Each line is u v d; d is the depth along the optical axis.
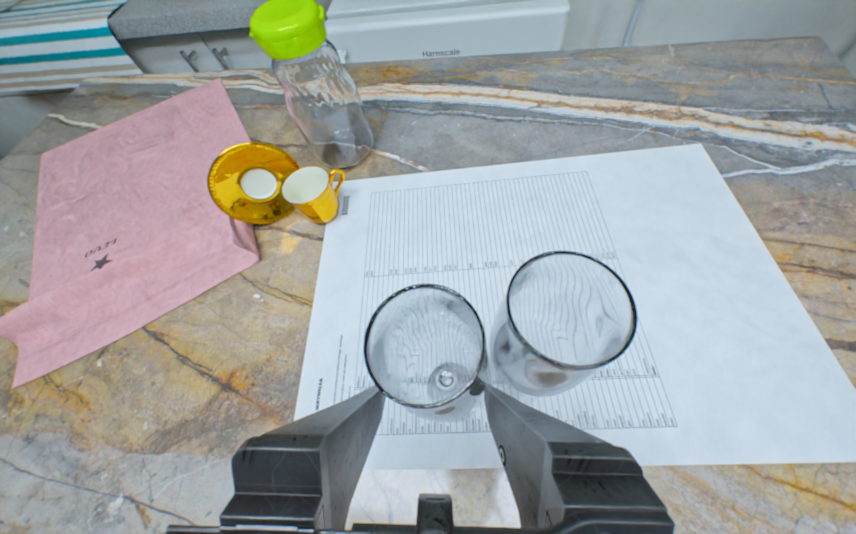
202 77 0.677
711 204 0.384
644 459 0.274
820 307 0.315
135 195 0.517
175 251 0.438
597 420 0.292
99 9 0.772
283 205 0.448
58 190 0.547
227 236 0.450
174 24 0.738
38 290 0.444
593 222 0.392
